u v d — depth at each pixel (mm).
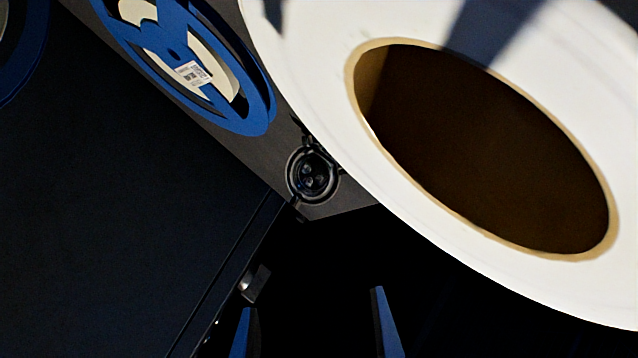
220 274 807
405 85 239
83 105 772
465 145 248
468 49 167
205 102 680
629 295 211
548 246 225
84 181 766
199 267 798
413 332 2895
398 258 2919
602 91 150
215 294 803
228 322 2674
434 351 2932
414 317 2905
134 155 785
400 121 240
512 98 254
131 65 793
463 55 171
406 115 241
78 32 777
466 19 159
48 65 763
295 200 589
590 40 141
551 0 139
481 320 3015
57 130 761
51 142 758
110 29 642
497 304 3047
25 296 736
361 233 2877
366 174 262
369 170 258
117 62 788
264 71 550
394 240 2920
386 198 270
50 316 742
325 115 244
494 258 251
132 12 585
